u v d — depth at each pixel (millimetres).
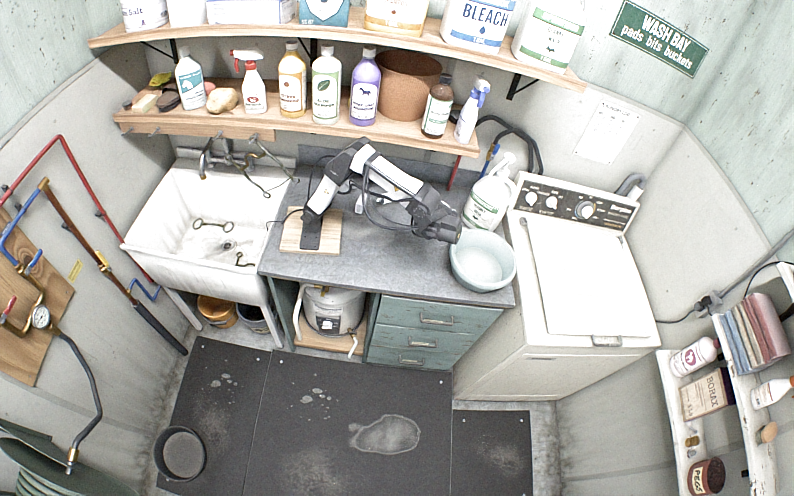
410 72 1067
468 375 1555
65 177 764
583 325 1073
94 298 968
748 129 727
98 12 692
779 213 609
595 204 1359
